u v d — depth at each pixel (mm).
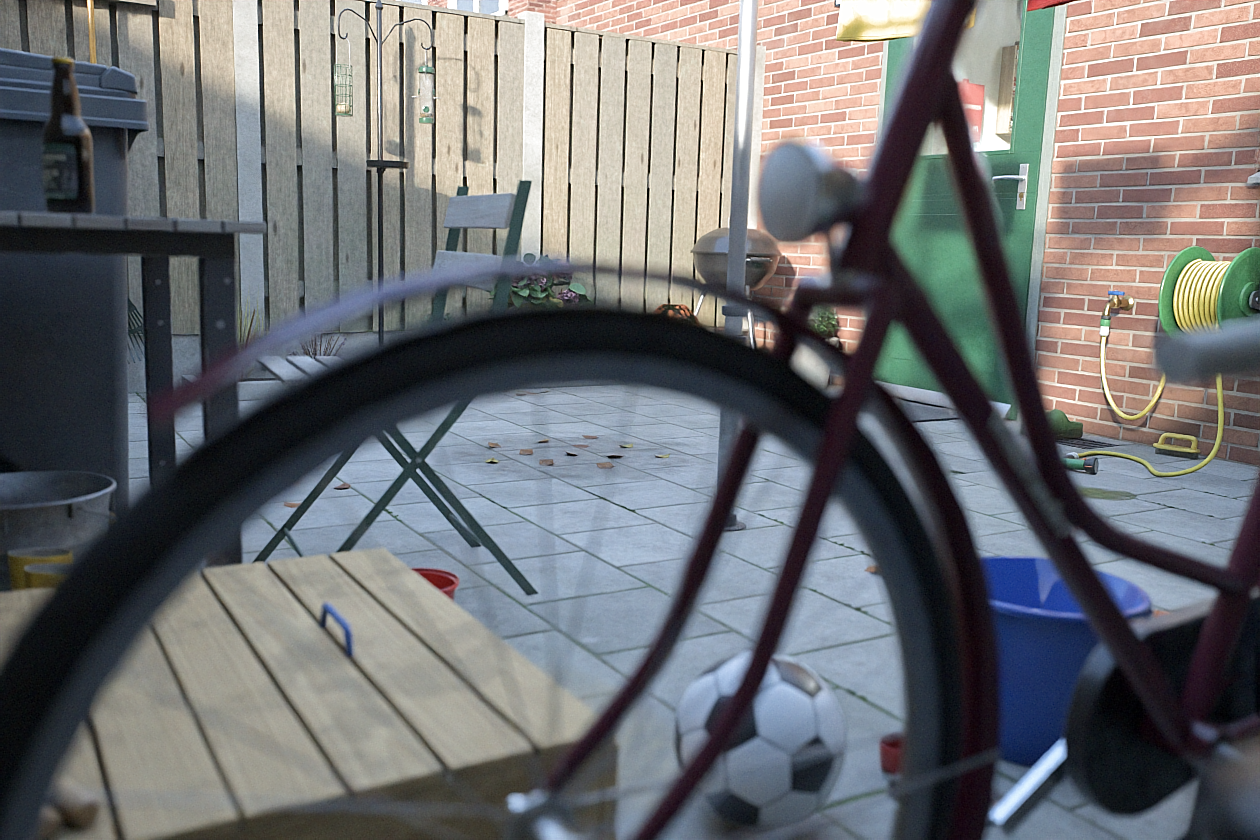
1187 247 4198
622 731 1676
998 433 826
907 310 768
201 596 1573
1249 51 3965
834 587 2421
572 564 2526
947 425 4729
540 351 621
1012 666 1575
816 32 5921
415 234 5422
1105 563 2688
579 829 1183
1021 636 1556
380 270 5211
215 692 1251
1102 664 1034
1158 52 4264
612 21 7733
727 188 6319
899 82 752
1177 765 1104
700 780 674
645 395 5338
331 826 1037
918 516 796
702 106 6167
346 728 1171
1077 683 1042
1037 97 4706
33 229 1621
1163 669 1067
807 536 696
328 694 1255
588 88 5778
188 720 1179
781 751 1311
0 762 511
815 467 702
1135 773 1069
